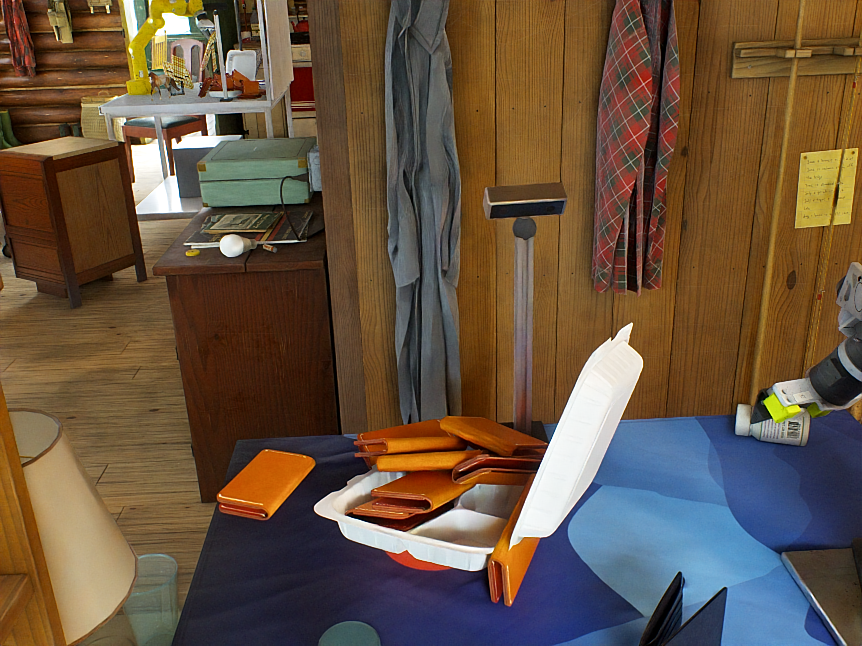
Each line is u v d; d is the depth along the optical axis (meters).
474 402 2.305
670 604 0.707
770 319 2.240
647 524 0.913
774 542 0.878
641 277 2.065
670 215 2.123
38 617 0.652
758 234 2.149
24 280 4.466
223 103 4.550
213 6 4.385
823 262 2.097
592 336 2.242
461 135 2.031
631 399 2.317
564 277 2.176
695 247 2.157
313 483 1.008
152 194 5.188
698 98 2.016
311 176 2.231
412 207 1.993
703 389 2.313
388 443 0.916
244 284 2.256
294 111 7.277
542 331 2.232
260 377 2.361
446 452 0.901
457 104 2.003
